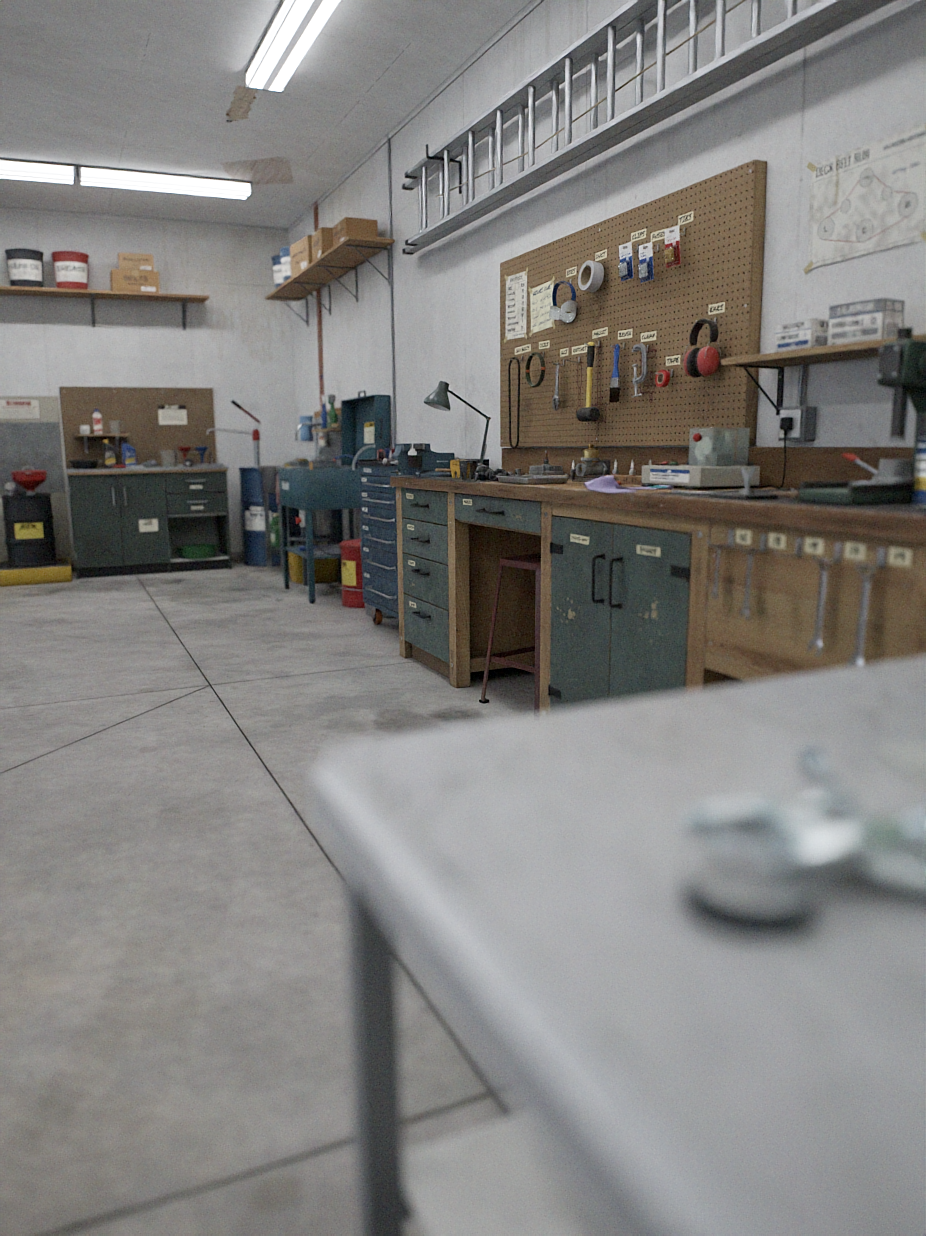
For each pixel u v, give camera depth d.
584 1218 0.905
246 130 5.491
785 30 2.413
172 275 7.662
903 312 2.272
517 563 3.408
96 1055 1.501
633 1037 0.438
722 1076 0.408
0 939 1.864
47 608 5.893
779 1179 0.347
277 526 7.534
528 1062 0.444
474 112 4.510
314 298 7.425
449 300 4.991
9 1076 1.444
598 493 2.655
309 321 7.621
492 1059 0.482
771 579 2.072
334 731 3.267
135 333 7.619
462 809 0.722
